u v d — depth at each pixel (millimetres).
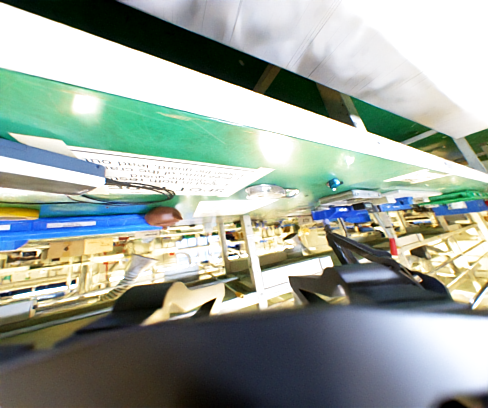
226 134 129
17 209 265
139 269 946
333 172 256
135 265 943
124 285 828
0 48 61
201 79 101
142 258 951
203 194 306
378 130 1274
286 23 152
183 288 71
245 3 136
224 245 1105
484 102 298
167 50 586
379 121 1156
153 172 184
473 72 229
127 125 107
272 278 748
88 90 81
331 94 369
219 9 138
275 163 196
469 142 1695
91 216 400
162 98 89
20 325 643
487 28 174
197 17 141
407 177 343
